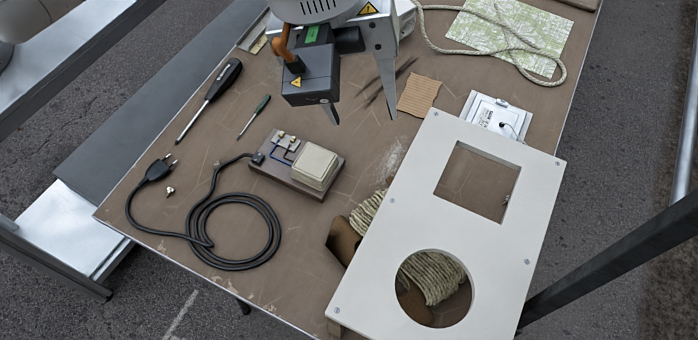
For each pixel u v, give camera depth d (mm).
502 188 768
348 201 749
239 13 1655
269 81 868
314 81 353
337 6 370
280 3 371
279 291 674
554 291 513
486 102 841
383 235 587
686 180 354
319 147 743
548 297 525
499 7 984
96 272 1290
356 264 567
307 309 663
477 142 660
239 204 742
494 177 778
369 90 863
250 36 920
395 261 570
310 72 357
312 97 359
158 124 1409
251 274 686
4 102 814
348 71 885
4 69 851
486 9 979
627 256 385
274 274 687
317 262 698
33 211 1364
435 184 625
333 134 813
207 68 1524
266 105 840
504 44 930
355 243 699
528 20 966
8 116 822
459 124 675
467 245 583
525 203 614
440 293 653
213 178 750
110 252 1310
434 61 904
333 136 811
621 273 410
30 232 1332
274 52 347
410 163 640
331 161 731
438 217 601
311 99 363
